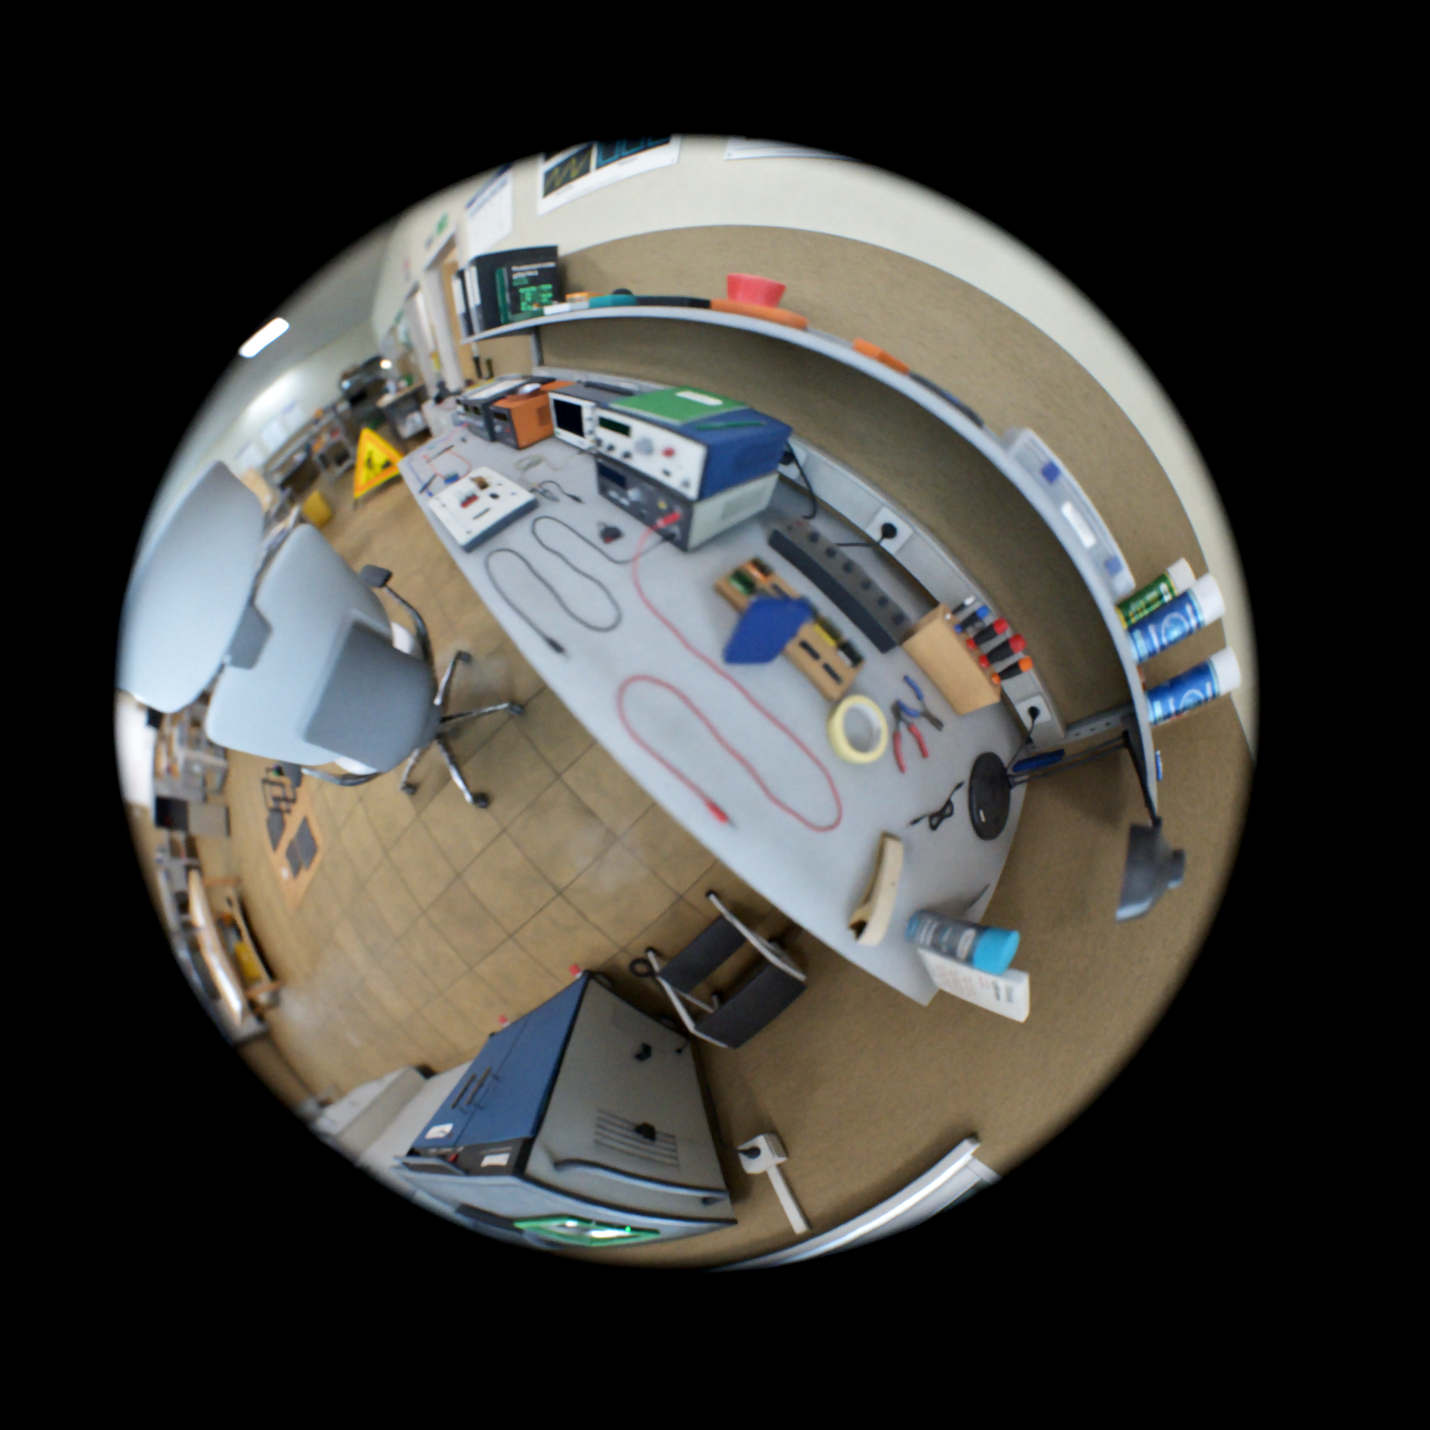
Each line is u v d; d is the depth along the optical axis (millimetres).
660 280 235
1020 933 246
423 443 1893
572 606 444
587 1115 178
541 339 528
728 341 365
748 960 935
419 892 826
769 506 583
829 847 376
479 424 530
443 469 560
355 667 362
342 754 383
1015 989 108
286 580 150
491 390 503
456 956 761
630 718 402
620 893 982
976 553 397
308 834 704
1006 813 405
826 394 373
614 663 423
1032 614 353
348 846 788
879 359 165
